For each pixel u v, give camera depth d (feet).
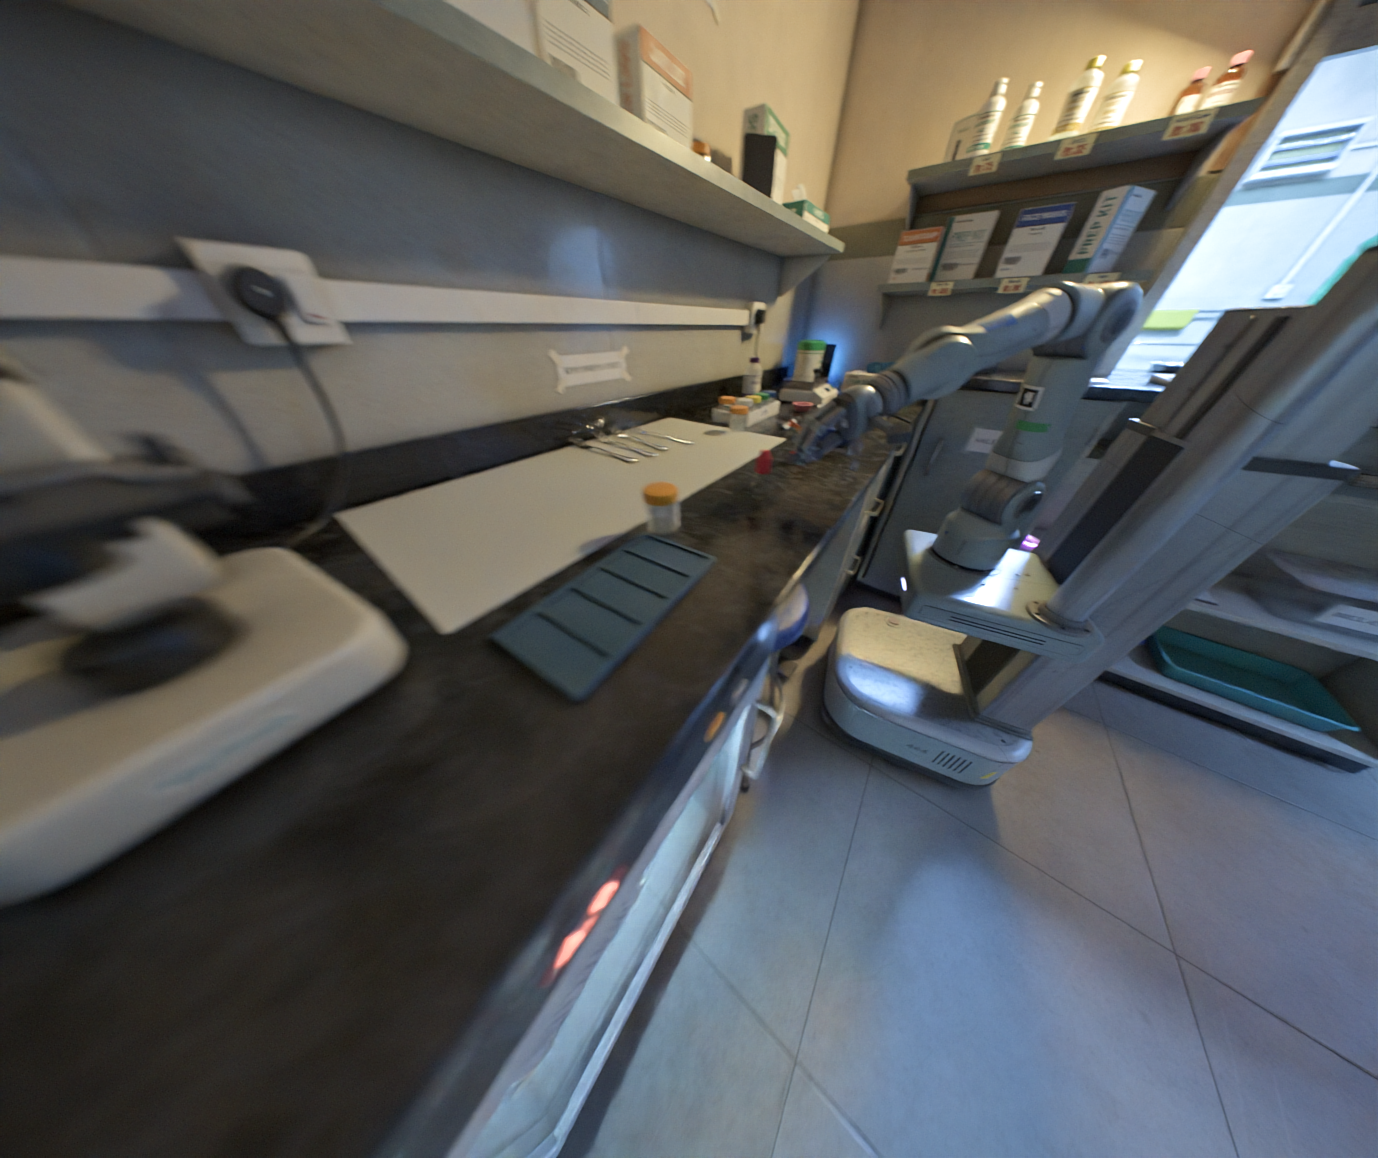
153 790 0.516
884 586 4.827
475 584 1.076
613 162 1.598
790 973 2.155
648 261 2.411
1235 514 1.531
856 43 3.482
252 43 0.930
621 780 0.616
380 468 1.570
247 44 0.933
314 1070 0.375
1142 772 3.135
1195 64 2.574
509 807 0.581
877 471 2.004
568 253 1.959
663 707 0.734
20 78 0.816
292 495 1.376
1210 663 3.763
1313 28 2.260
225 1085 0.368
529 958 0.469
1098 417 2.904
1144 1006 2.054
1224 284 9.305
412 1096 0.364
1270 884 2.506
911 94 3.425
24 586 0.480
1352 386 1.259
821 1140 1.713
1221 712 3.474
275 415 1.306
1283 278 8.794
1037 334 1.438
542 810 0.577
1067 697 2.326
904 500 4.138
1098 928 2.320
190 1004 0.412
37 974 0.430
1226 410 1.304
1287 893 2.467
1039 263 3.076
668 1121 1.752
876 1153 1.686
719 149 2.592
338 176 1.231
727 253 3.046
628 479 1.816
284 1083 0.369
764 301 3.818
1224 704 3.367
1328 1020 2.014
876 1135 1.724
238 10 0.832
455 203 1.504
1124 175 2.934
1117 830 2.773
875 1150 1.692
